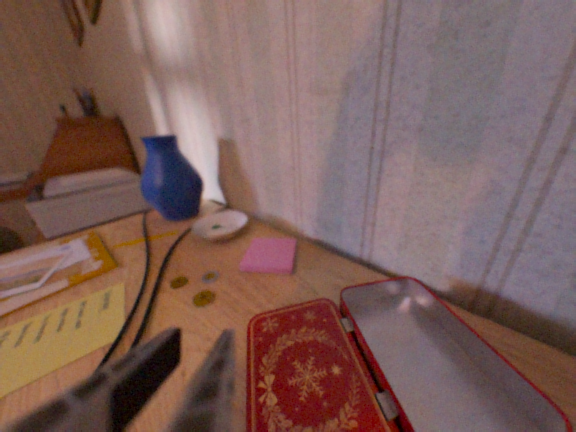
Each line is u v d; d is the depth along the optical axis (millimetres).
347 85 245
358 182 276
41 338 216
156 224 471
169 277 296
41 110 1506
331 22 234
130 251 369
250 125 394
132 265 329
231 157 479
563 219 162
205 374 60
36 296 271
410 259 261
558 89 145
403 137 222
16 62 1381
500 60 159
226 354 68
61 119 975
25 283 294
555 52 141
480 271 213
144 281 284
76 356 196
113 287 282
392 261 279
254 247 331
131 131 1098
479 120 177
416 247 250
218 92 431
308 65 271
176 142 445
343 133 268
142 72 701
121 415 56
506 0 147
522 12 144
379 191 260
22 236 1580
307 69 274
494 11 153
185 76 505
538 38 143
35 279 301
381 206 265
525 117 159
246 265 291
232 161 482
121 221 502
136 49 671
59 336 217
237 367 178
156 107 716
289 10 264
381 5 198
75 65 1573
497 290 208
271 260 298
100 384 60
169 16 467
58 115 1570
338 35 234
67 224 741
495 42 157
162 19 493
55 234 724
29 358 197
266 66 320
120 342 207
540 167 162
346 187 291
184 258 337
